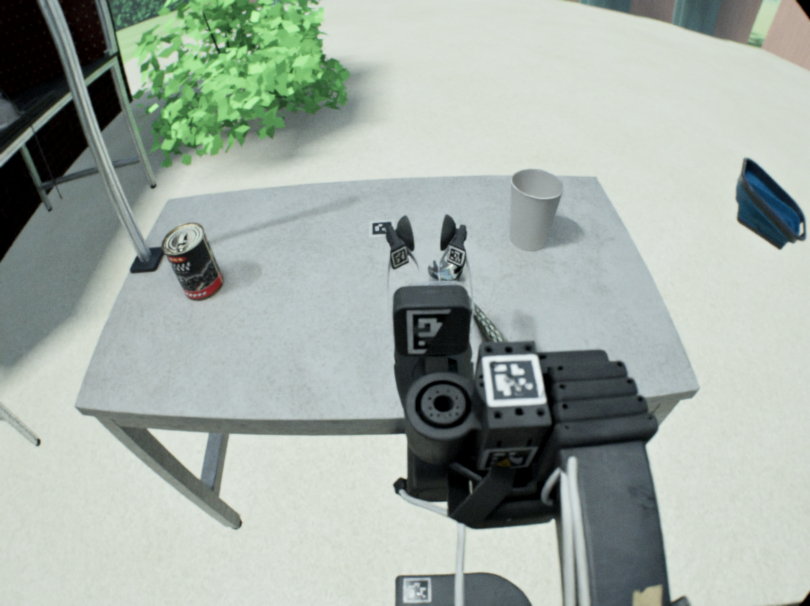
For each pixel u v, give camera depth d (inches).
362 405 22.79
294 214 33.89
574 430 8.16
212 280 27.83
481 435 9.33
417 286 12.48
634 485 7.48
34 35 59.93
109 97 124.96
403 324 12.19
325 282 28.81
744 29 223.33
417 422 9.52
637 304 26.24
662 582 6.00
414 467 10.92
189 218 34.68
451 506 10.06
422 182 35.87
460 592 8.82
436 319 12.08
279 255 30.81
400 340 12.55
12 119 42.51
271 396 23.33
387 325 26.22
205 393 23.54
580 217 32.19
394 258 18.19
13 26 57.75
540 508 9.86
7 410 43.28
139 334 26.59
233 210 34.88
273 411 22.72
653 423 8.05
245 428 24.17
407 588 34.22
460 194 34.54
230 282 29.30
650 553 6.47
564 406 8.75
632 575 6.25
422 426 9.45
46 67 65.61
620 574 6.31
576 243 30.24
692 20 226.30
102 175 24.91
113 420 24.63
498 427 8.38
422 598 33.49
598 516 7.18
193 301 28.31
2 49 60.53
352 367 24.38
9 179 81.53
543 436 8.71
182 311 27.76
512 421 8.43
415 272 29.00
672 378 22.43
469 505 9.58
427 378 10.25
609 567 6.45
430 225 32.11
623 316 25.68
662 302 26.22
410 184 35.75
